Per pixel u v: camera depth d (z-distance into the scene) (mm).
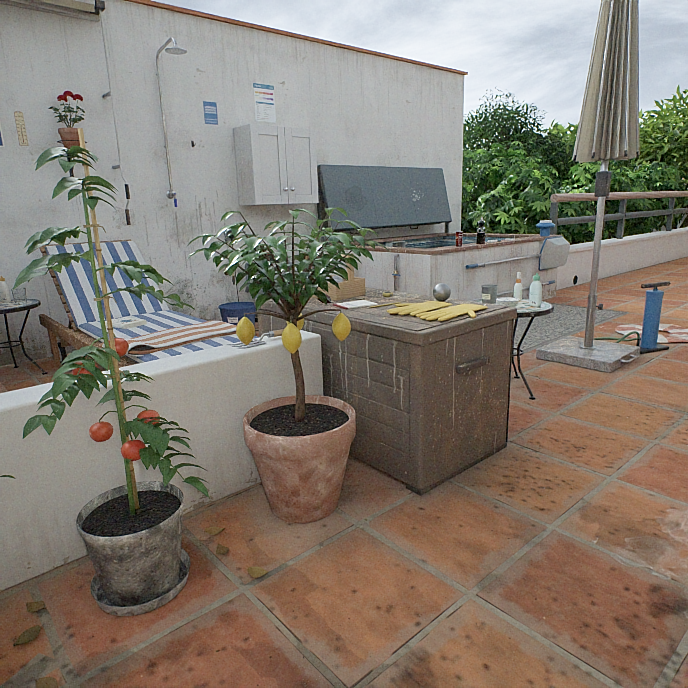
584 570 1394
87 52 3519
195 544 1561
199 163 4160
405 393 1728
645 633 1187
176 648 1189
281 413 1739
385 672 1110
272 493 1626
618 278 6350
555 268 5201
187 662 1151
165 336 2496
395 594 1331
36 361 3590
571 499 1724
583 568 1401
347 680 1094
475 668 1112
